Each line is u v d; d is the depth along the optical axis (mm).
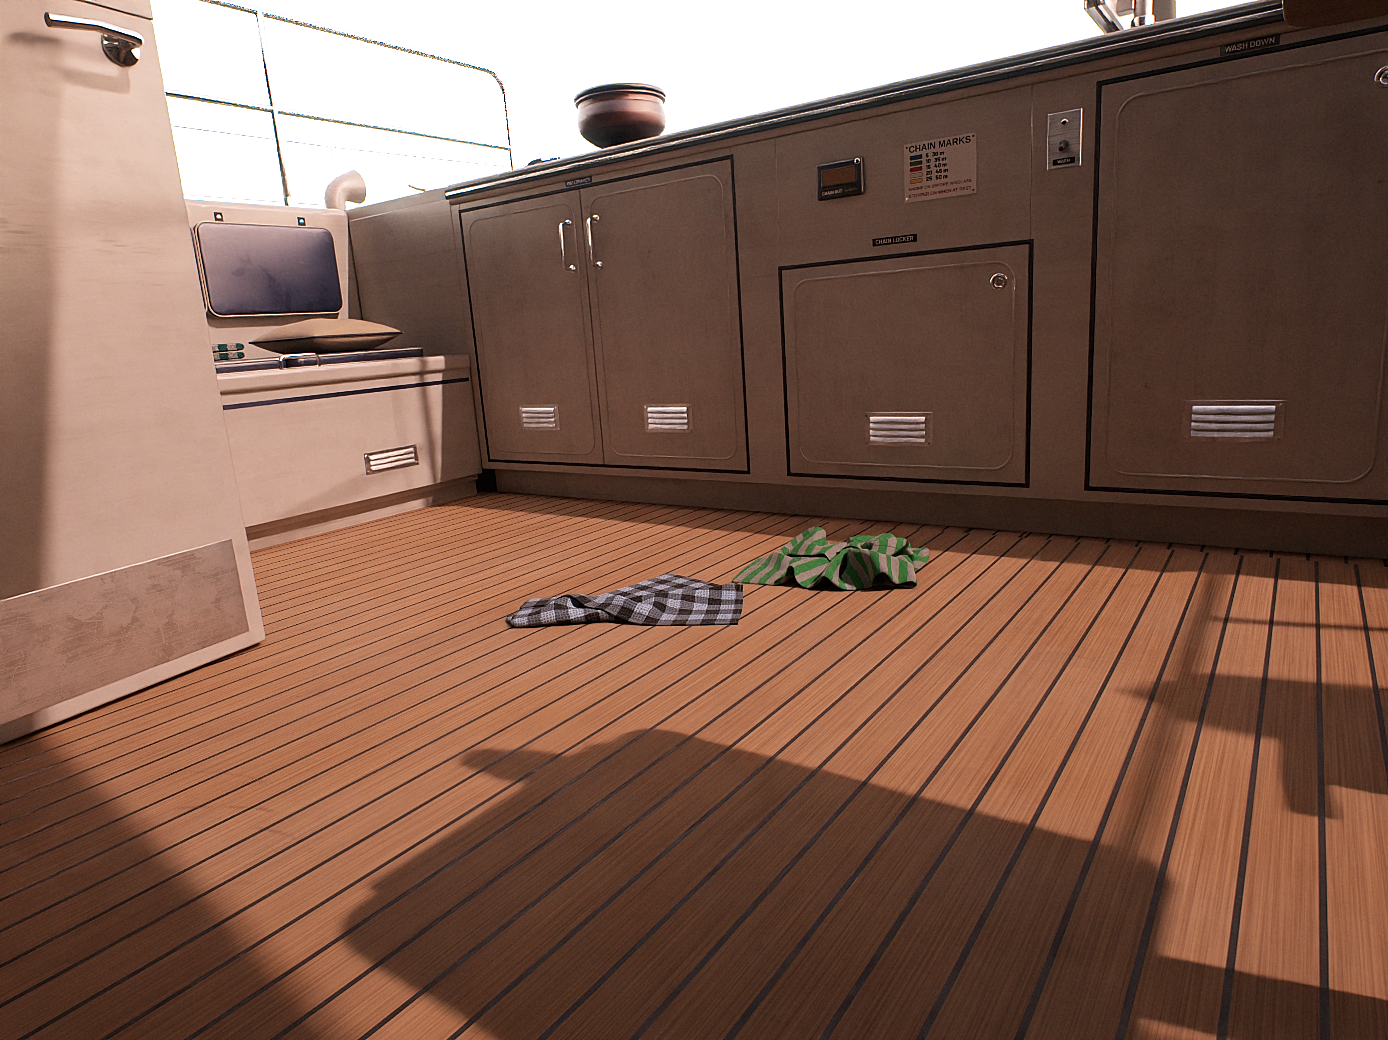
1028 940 663
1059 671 1142
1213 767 885
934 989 622
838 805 866
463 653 1363
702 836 830
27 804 979
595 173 2248
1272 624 1248
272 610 1664
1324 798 817
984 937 670
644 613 1450
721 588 1547
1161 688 1071
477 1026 617
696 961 666
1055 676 1127
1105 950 647
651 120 2307
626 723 1080
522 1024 616
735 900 734
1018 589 1481
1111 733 969
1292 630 1221
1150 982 613
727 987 638
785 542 1903
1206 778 866
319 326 2437
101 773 1042
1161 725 979
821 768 939
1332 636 1190
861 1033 588
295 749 1071
